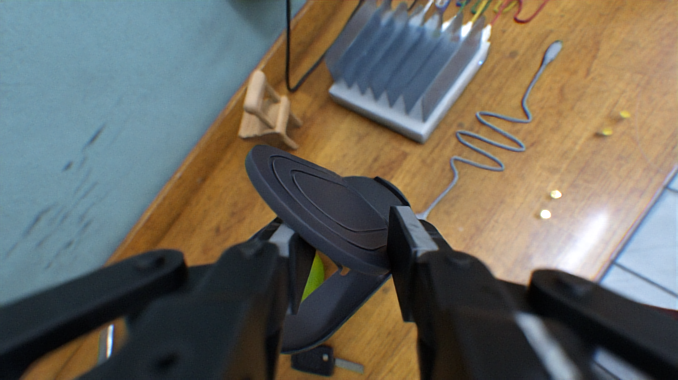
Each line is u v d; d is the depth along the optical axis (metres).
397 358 0.269
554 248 0.247
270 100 0.372
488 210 0.279
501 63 0.325
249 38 0.408
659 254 0.741
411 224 0.073
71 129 0.312
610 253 0.231
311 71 0.450
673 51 0.260
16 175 0.298
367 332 0.288
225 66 0.404
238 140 0.472
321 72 0.444
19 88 0.266
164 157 0.410
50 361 0.438
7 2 0.234
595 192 0.249
